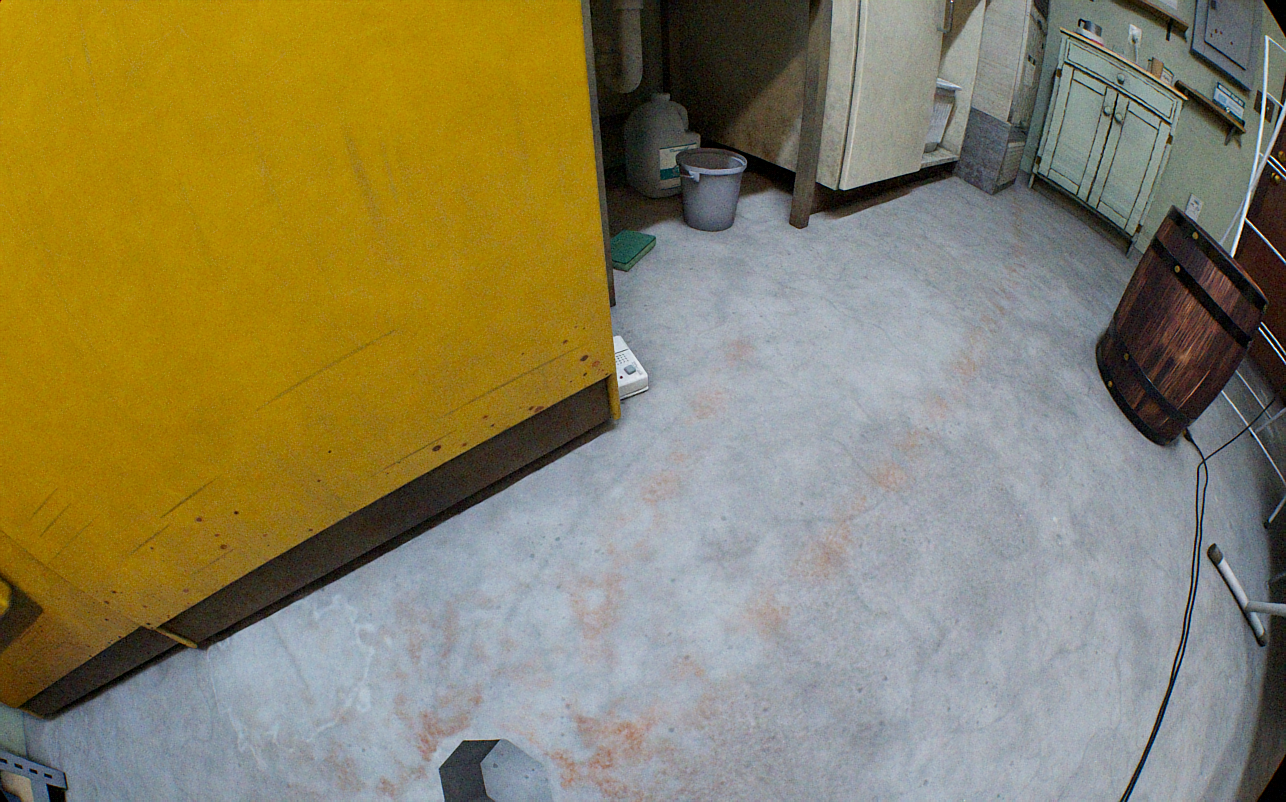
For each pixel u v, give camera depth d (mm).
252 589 345
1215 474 352
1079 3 643
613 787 296
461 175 258
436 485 439
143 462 193
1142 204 809
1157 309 385
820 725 320
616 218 950
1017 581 376
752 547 457
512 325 363
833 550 445
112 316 136
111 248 117
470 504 506
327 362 276
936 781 247
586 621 413
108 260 119
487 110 237
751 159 1209
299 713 312
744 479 514
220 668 323
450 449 405
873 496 484
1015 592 367
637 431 568
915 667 341
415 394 344
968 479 481
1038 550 394
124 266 130
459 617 414
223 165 151
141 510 203
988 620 355
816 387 602
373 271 261
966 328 679
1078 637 299
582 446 557
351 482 351
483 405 398
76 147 65
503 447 466
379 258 258
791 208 888
